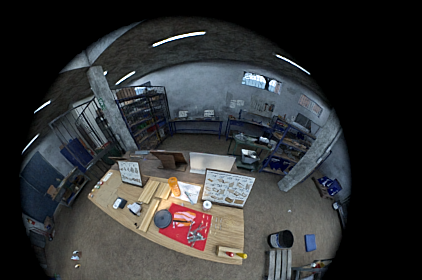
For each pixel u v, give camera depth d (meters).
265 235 1.031
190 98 2.581
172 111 3.181
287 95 1.080
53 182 1.624
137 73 1.629
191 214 0.721
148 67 1.447
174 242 0.597
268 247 0.899
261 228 1.119
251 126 2.691
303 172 0.859
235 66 1.210
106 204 0.869
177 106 2.956
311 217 0.838
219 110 2.676
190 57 1.201
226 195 0.689
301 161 0.875
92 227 1.368
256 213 1.297
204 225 0.654
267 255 0.828
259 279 0.638
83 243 1.092
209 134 3.539
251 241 1.037
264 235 1.036
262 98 1.678
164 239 0.616
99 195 0.977
